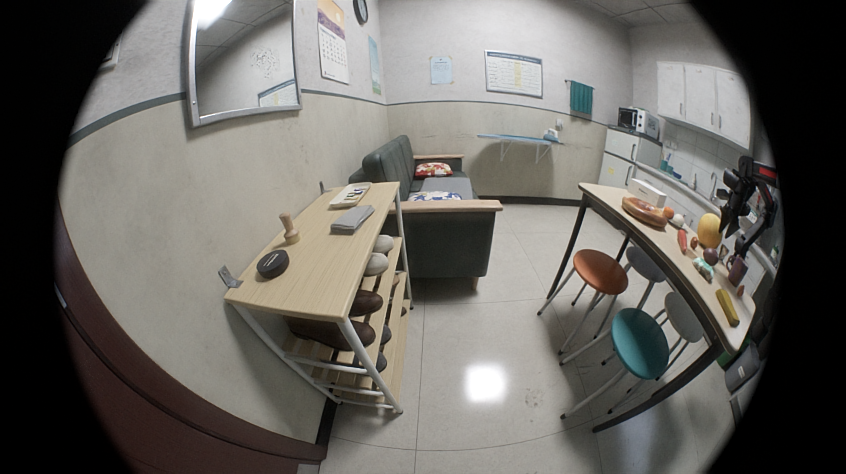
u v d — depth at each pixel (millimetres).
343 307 294
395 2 1110
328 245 441
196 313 237
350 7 672
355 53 916
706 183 547
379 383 458
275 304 298
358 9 725
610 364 685
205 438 137
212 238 295
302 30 413
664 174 900
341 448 554
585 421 506
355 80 994
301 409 500
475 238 1029
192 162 220
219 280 310
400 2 1111
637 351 360
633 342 390
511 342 947
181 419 109
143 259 128
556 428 532
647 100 1023
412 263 1143
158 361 118
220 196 311
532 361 836
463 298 1235
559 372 751
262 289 328
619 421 336
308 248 437
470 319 1102
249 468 192
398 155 1260
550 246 1596
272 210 497
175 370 148
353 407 722
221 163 299
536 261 1455
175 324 180
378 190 721
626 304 957
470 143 2006
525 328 1003
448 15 1195
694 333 267
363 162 926
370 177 959
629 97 1264
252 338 384
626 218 478
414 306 1213
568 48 1175
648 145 1118
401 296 889
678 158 866
